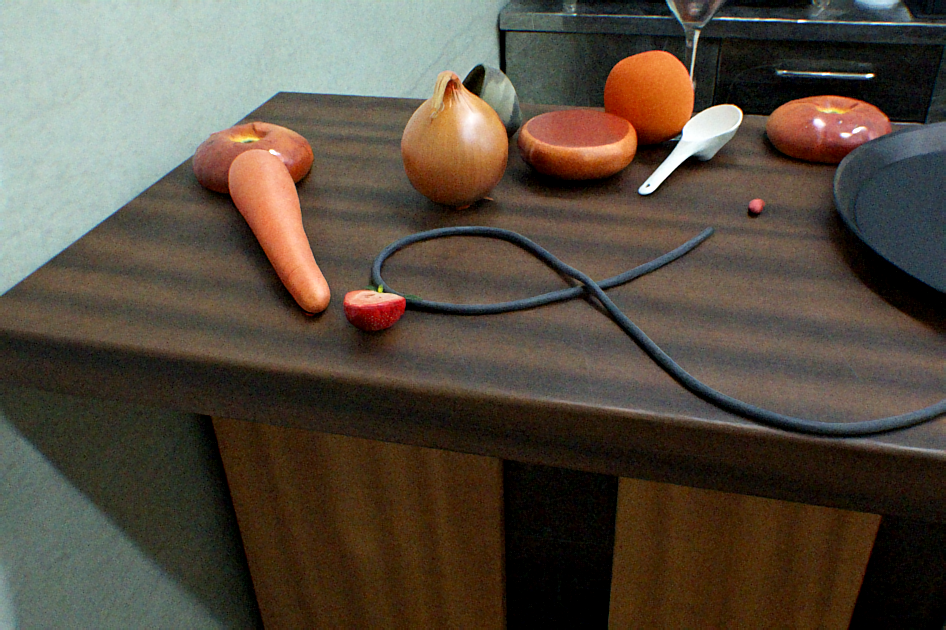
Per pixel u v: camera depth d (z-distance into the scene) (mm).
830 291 530
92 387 528
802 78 1761
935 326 494
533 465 742
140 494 761
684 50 1790
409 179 633
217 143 685
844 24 1667
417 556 811
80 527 686
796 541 686
